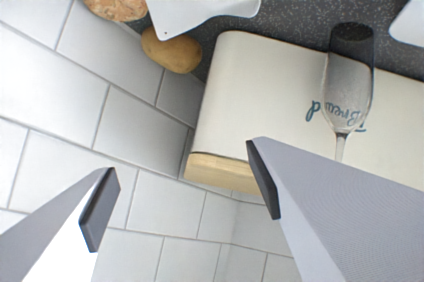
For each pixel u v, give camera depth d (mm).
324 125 461
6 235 66
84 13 477
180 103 660
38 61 427
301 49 478
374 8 373
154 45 491
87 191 85
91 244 76
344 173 66
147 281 610
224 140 444
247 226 829
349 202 54
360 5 374
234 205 840
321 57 479
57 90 453
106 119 523
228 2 403
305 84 469
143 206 595
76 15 467
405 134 471
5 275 51
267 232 800
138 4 417
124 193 559
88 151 499
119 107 542
